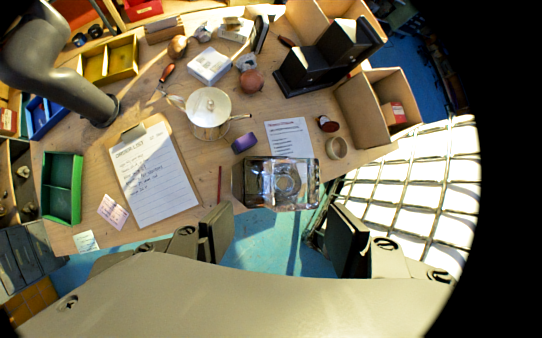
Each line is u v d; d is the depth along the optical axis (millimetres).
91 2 653
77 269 1173
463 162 297
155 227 409
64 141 394
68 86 221
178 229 72
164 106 414
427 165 483
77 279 1169
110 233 401
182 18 419
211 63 386
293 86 394
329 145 415
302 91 418
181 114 416
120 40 377
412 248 421
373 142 360
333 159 432
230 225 102
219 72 389
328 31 261
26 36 104
